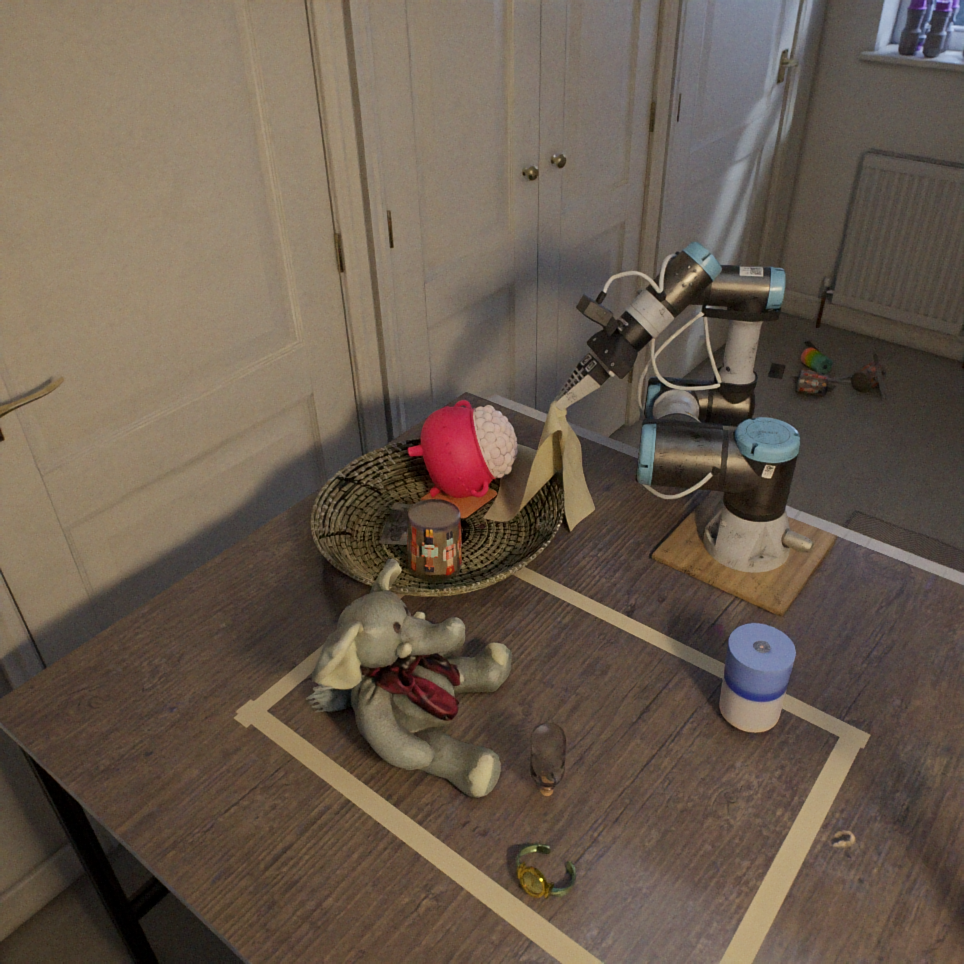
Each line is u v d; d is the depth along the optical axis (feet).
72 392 4.537
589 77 7.018
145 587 5.375
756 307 4.444
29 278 4.157
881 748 3.533
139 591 5.350
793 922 2.985
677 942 2.941
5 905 5.345
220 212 4.834
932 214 10.068
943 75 9.626
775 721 3.552
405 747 3.317
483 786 3.298
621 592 4.281
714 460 4.083
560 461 4.703
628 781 3.438
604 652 3.974
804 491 8.867
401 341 6.394
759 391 10.430
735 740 3.580
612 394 9.363
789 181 11.047
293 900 3.085
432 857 3.202
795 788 3.397
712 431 4.158
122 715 3.750
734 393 4.757
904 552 4.482
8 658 4.739
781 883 3.094
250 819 3.342
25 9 3.736
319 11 4.809
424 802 3.384
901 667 3.866
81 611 5.068
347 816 3.343
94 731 3.687
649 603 4.216
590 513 4.775
